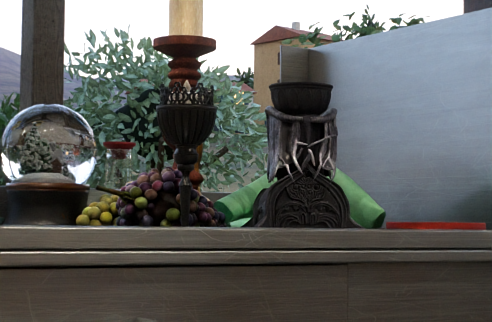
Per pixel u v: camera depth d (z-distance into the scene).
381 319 1.011
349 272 0.994
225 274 0.918
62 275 0.841
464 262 1.070
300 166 1.074
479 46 1.406
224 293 0.917
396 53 1.543
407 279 1.030
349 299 0.993
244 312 0.926
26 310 0.824
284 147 1.068
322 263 1.012
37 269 0.830
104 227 0.839
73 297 0.845
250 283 0.931
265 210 1.049
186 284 0.898
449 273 1.058
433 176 1.468
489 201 1.380
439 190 1.457
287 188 1.054
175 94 0.985
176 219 1.060
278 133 1.070
